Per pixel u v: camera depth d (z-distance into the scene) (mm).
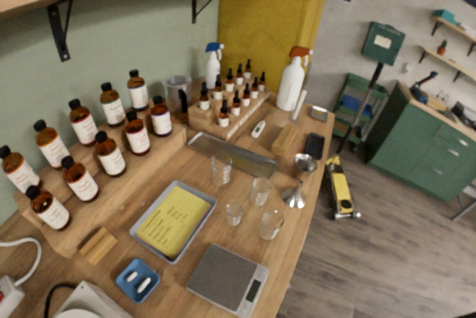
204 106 608
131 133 412
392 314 924
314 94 2266
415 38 1309
